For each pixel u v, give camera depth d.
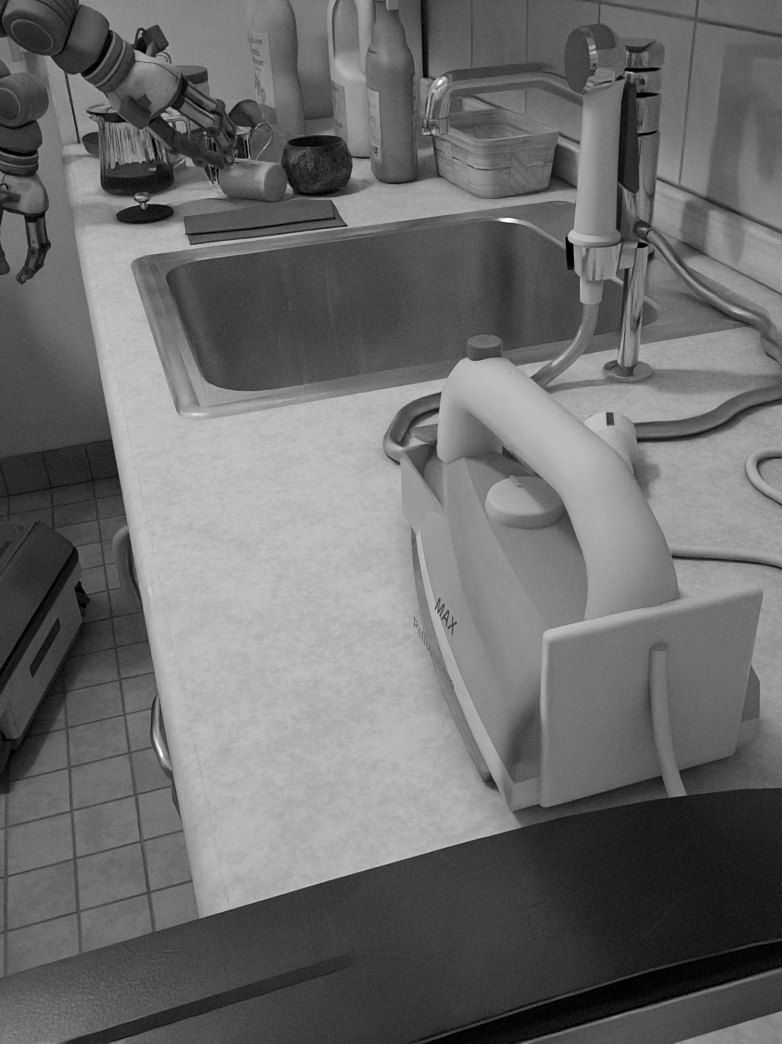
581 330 0.772
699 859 0.250
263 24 1.495
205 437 0.743
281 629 0.549
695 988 0.239
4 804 1.665
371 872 0.246
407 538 0.618
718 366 0.807
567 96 0.937
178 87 1.143
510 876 0.243
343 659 0.525
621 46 0.661
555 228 1.125
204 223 1.193
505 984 0.220
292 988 0.221
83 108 1.606
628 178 0.716
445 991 0.219
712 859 0.251
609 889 0.240
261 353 1.165
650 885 0.242
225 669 0.523
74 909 1.487
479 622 0.452
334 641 0.538
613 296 0.990
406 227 1.153
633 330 0.778
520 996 0.217
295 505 0.657
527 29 1.352
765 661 0.510
